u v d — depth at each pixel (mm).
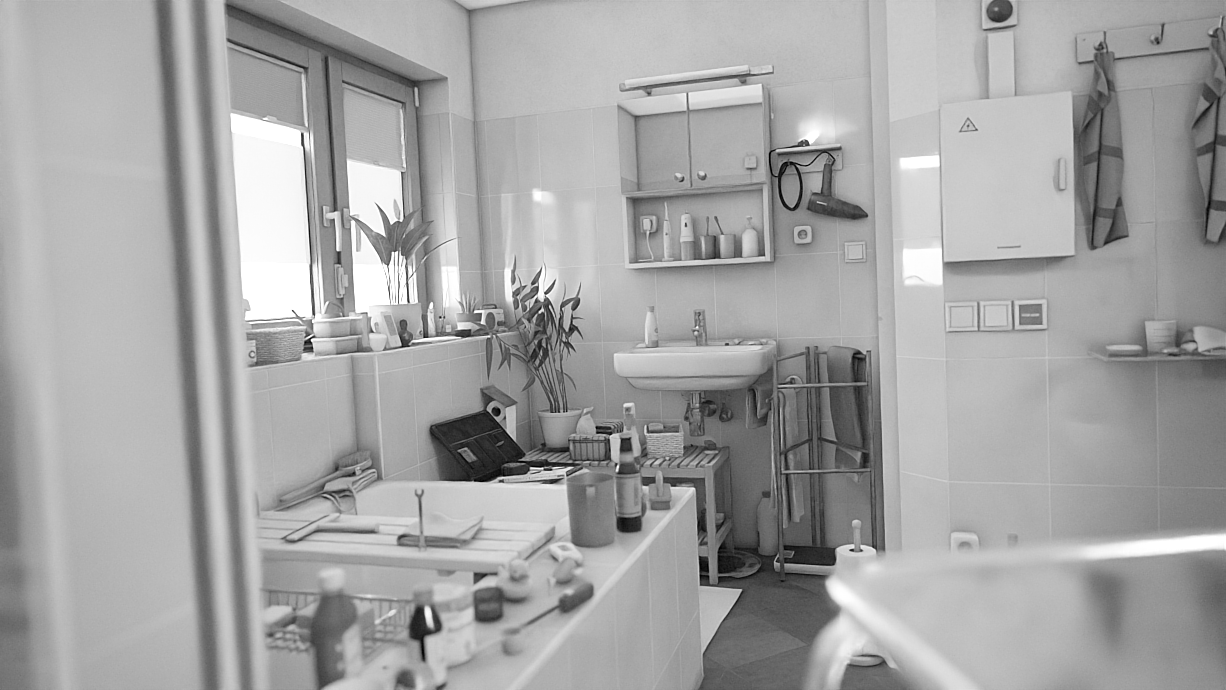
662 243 3602
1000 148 2174
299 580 2270
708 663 2512
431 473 3007
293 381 2458
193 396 697
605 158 3672
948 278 2316
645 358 3248
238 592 743
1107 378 2215
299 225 2951
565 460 3355
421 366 2963
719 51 3497
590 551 1868
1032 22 2217
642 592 1876
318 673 1059
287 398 2432
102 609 597
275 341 2424
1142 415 2196
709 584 3172
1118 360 2028
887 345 2505
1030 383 2271
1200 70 2112
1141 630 518
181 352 705
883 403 2525
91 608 589
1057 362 2248
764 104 3319
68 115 583
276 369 2391
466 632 1331
